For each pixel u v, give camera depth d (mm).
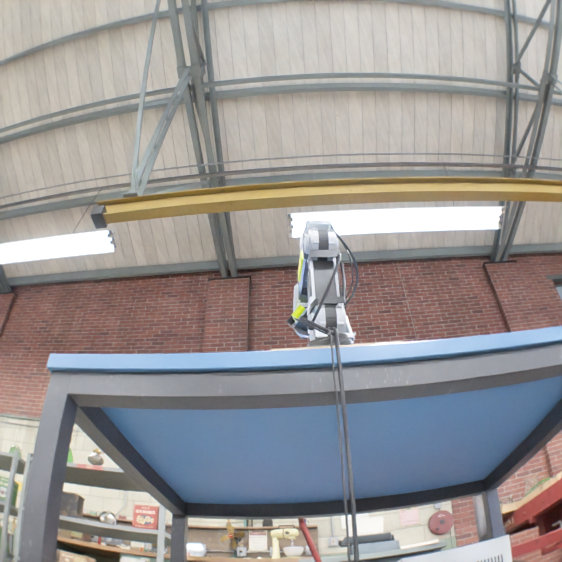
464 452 1140
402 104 5681
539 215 6511
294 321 1330
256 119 5823
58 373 757
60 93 5459
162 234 6723
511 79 5184
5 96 5367
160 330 6303
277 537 3749
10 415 5208
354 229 4654
